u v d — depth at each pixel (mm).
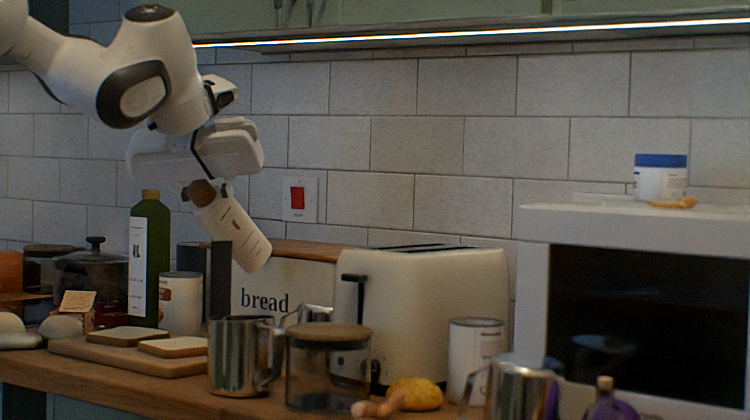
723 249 1259
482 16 1562
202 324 2148
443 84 1983
